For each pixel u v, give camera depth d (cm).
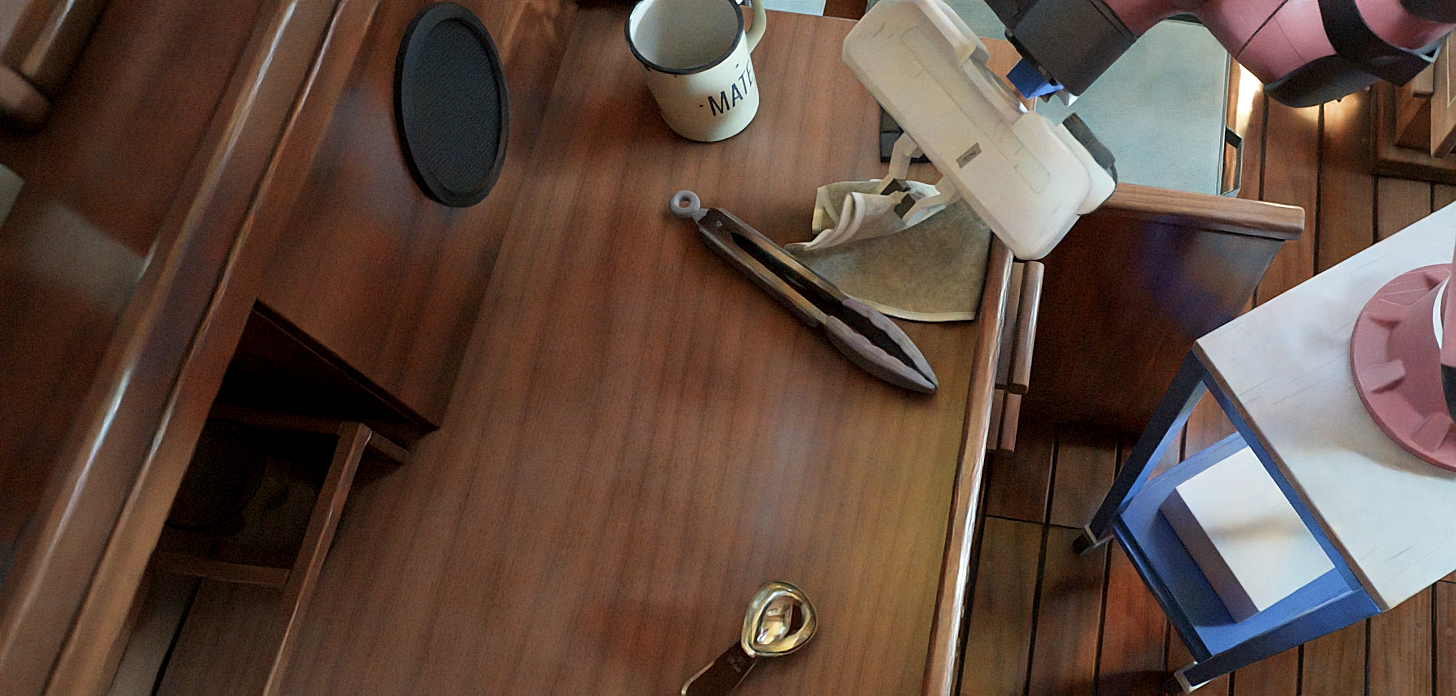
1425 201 182.9
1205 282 117.5
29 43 37.8
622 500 70.6
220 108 36.3
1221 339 89.1
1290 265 178.2
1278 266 178.0
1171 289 120.1
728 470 71.5
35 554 31.2
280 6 37.8
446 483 70.7
